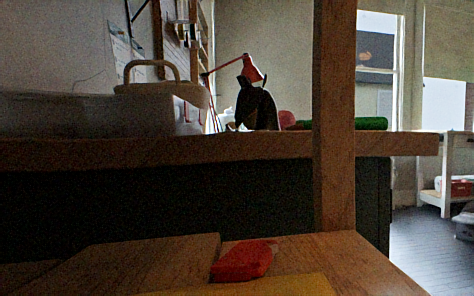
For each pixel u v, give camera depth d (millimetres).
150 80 959
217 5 2960
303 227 475
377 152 444
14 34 410
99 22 625
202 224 414
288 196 456
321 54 283
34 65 434
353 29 288
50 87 461
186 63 1456
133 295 171
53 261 221
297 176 454
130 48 785
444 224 3579
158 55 1025
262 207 444
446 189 3746
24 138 278
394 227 3408
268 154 386
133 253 246
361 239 304
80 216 345
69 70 511
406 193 4416
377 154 444
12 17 413
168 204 389
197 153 350
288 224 465
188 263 233
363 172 493
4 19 401
